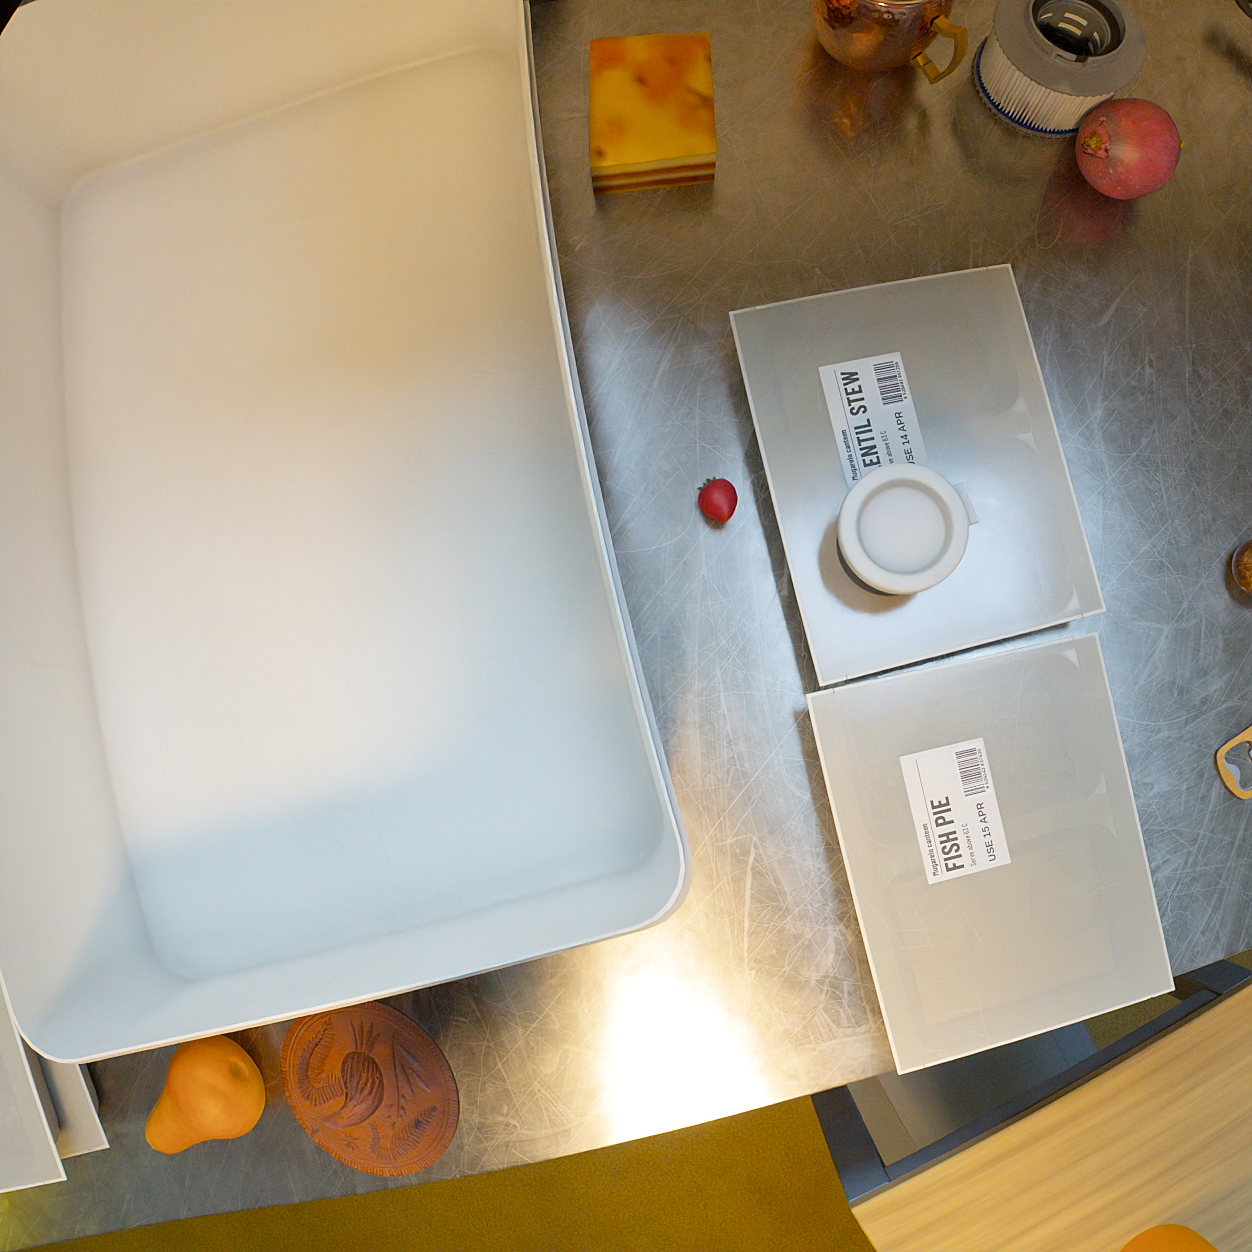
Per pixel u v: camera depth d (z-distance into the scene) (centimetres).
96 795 49.6
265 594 56.3
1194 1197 85.7
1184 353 74.7
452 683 59.7
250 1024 41.8
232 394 55.9
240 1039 53.7
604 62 60.1
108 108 48.1
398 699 58.6
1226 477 74.9
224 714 55.0
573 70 63.6
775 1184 161.3
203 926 53.5
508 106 62.0
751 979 63.8
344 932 56.5
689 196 65.6
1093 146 67.6
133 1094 50.6
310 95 57.3
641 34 65.1
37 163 48.0
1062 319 72.3
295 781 56.3
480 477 60.8
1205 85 77.1
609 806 61.9
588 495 52.2
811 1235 162.1
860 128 69.1
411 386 59.7
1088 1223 83.0
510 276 61.8
